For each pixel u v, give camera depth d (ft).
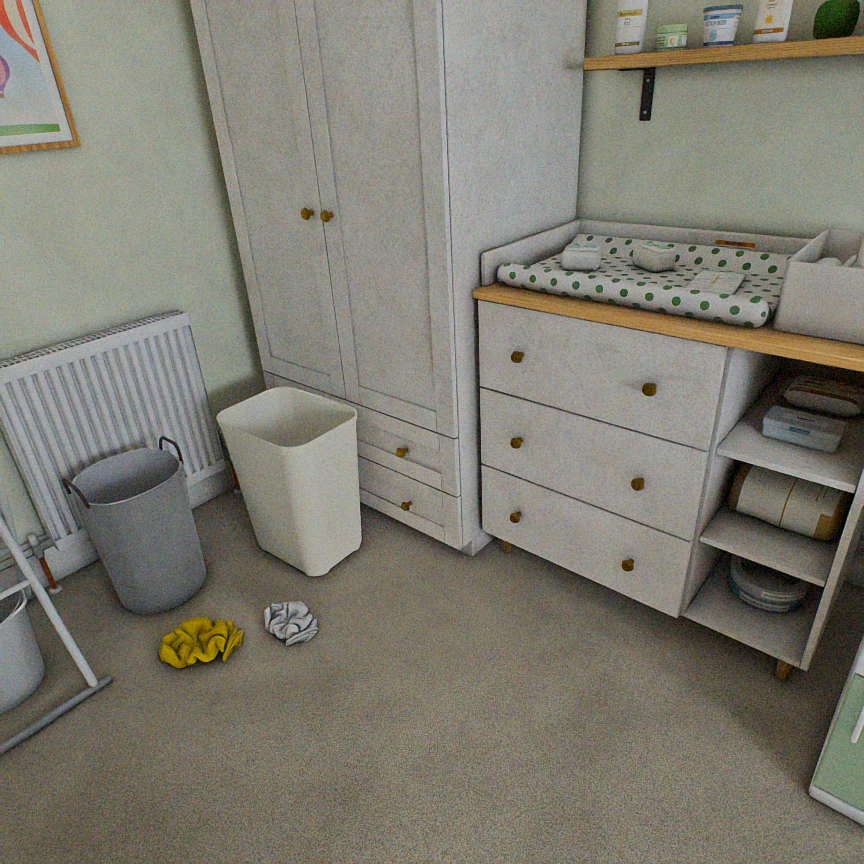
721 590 5.591
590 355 4.910
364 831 4.309
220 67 5.938
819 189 5.062
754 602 5.361
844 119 4.785
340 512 6.469
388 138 4.991
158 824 4.423
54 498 6.281
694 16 5.142
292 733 4.998
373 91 4.903
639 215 6.073
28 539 6.261
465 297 5.388
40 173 5.665
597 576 5.795
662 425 4.748
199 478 7.471
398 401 6.173
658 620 5.833
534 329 5.153
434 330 5.476
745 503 5.058
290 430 7.093
